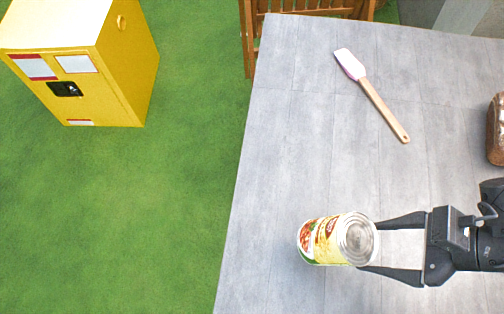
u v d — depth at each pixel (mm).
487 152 697
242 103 1727
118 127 1687
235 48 1887
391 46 849
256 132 752
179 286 1357
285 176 705
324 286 611
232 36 1926
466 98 777
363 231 488
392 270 454
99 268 1394
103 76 1330
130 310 1321
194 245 1425
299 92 795
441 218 361
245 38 1519
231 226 663
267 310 597
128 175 1573
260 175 707
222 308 600
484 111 761
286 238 650
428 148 723
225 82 1787
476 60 828
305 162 717
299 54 845
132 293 1349
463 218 355
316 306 597
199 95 1756
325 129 750
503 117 653
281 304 600
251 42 1342
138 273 1383
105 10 1255
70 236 1455
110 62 1309
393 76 808
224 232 1445
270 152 730
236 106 1720
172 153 1615
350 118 760
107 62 1284
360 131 745
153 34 1955
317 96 789
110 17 1276
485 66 819
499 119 659
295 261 631
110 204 1514
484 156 711
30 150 1649
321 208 673
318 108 774
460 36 864
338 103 779
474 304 585
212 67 1833
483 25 1045
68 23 1236
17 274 1386
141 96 1638
